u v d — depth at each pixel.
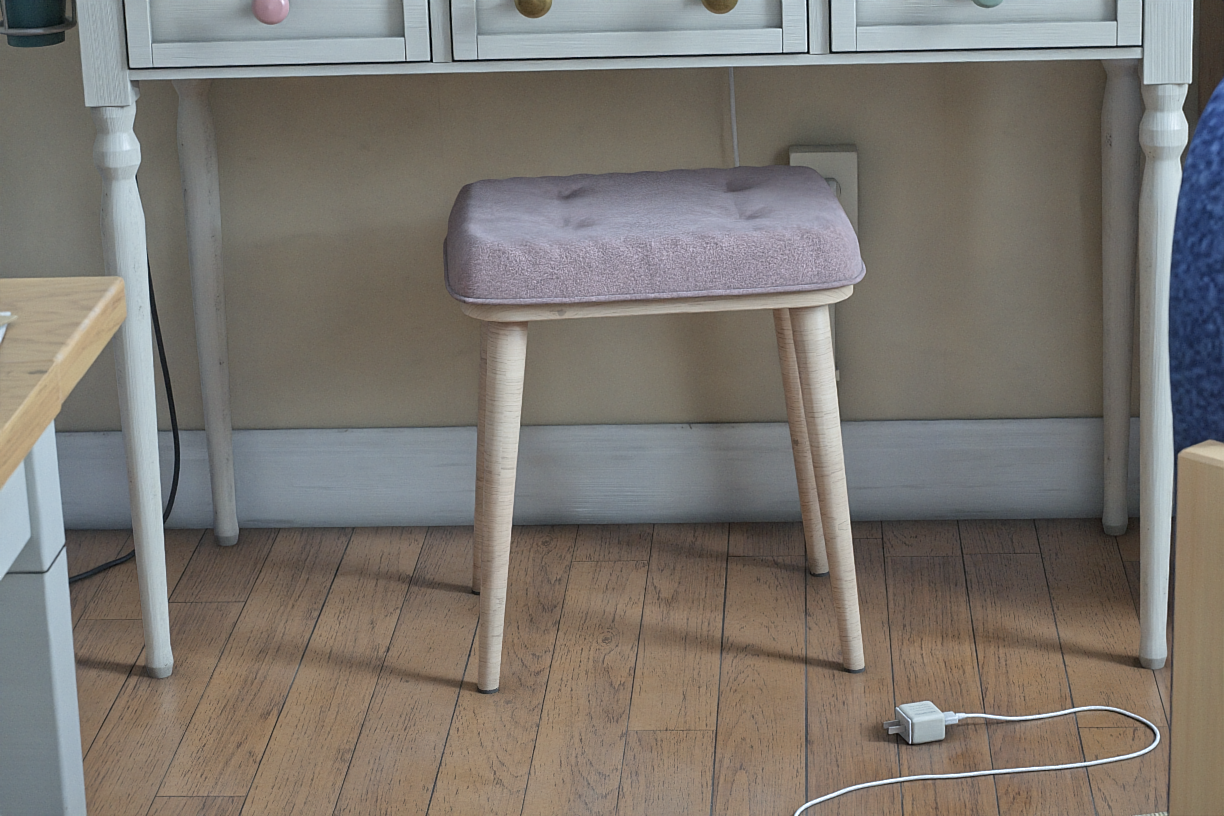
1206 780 1.510
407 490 3.404
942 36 2.766
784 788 2.726
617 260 2.831
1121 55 2.767
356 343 3.374
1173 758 1.523
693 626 3.102
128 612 3.193
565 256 2.831
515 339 2.875
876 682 2.948
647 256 2.833
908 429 3.355
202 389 3.325
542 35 2.788
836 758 2.784
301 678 3.007
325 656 3.059
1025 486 3.359
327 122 3.301
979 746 2.797
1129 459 3.342
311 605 3.194
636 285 2.835
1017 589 3.168
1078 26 2.756
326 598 3.212
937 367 3.342
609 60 2.797
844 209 3.258
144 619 3.004
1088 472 3.350
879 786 2.723
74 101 3.311
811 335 2.889
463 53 2.798
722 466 3.373
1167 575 2.929
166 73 2.826
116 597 3.236
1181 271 1.505
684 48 2.784
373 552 3.340
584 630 3.102
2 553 1.509
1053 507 3.364
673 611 3.143
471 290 2.840
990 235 3.295
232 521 3.370
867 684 2.944
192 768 2.811
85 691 2.994
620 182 3.036
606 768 2.780
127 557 3.335
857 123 3.267
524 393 3.380
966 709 2.879
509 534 2.925
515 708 2.918
